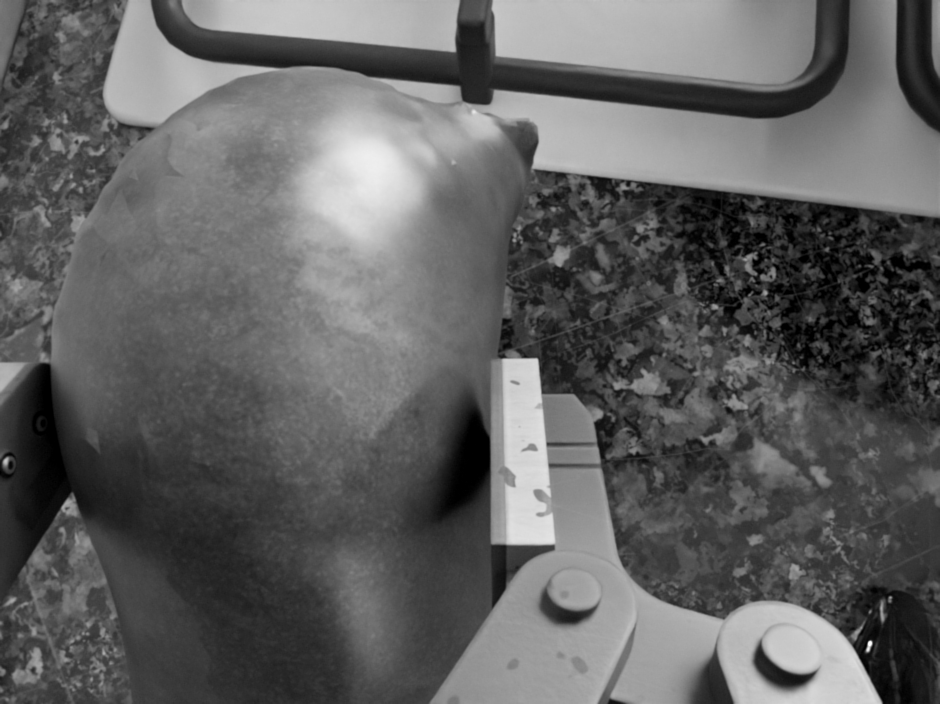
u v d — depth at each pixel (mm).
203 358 90
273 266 94
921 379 213
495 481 84
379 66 220
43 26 255
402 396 100
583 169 227
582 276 225
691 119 227
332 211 99
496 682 62
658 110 228
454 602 107
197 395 90
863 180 220
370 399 96
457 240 112
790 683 61
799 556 206
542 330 223
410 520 100
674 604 205
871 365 215
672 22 234
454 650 108
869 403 213
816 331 218
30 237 240
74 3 256
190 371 90
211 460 90
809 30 230
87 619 214
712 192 228
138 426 91
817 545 206
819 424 212
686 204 228
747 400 215
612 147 227
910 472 208
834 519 207
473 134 129
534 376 101
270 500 91
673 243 226
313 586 94
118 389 92
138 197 100
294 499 92
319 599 94
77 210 240
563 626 67
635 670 68
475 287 114
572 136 228
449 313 108
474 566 111
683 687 67
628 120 228
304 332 93
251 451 90
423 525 102
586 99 220
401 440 99
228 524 91
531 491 83
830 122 224
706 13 234
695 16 234
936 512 206
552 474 91
